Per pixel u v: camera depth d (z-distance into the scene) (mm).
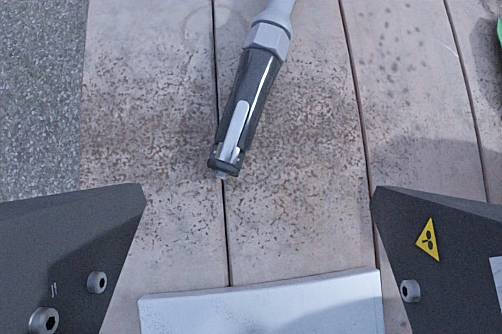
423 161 266
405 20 289
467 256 51
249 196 253
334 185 258
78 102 1127
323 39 280
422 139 269
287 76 271
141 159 252
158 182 250
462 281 51
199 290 235
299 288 225
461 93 280
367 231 254
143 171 251
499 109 280
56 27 1172
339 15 285
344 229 253
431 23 291
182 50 270
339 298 225
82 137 253
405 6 292
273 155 259
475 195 264
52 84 1133
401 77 278
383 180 261
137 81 263
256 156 258
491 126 276
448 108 276
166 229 245
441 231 60
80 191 77
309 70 274
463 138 272
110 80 262
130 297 235
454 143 271
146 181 249
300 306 223
